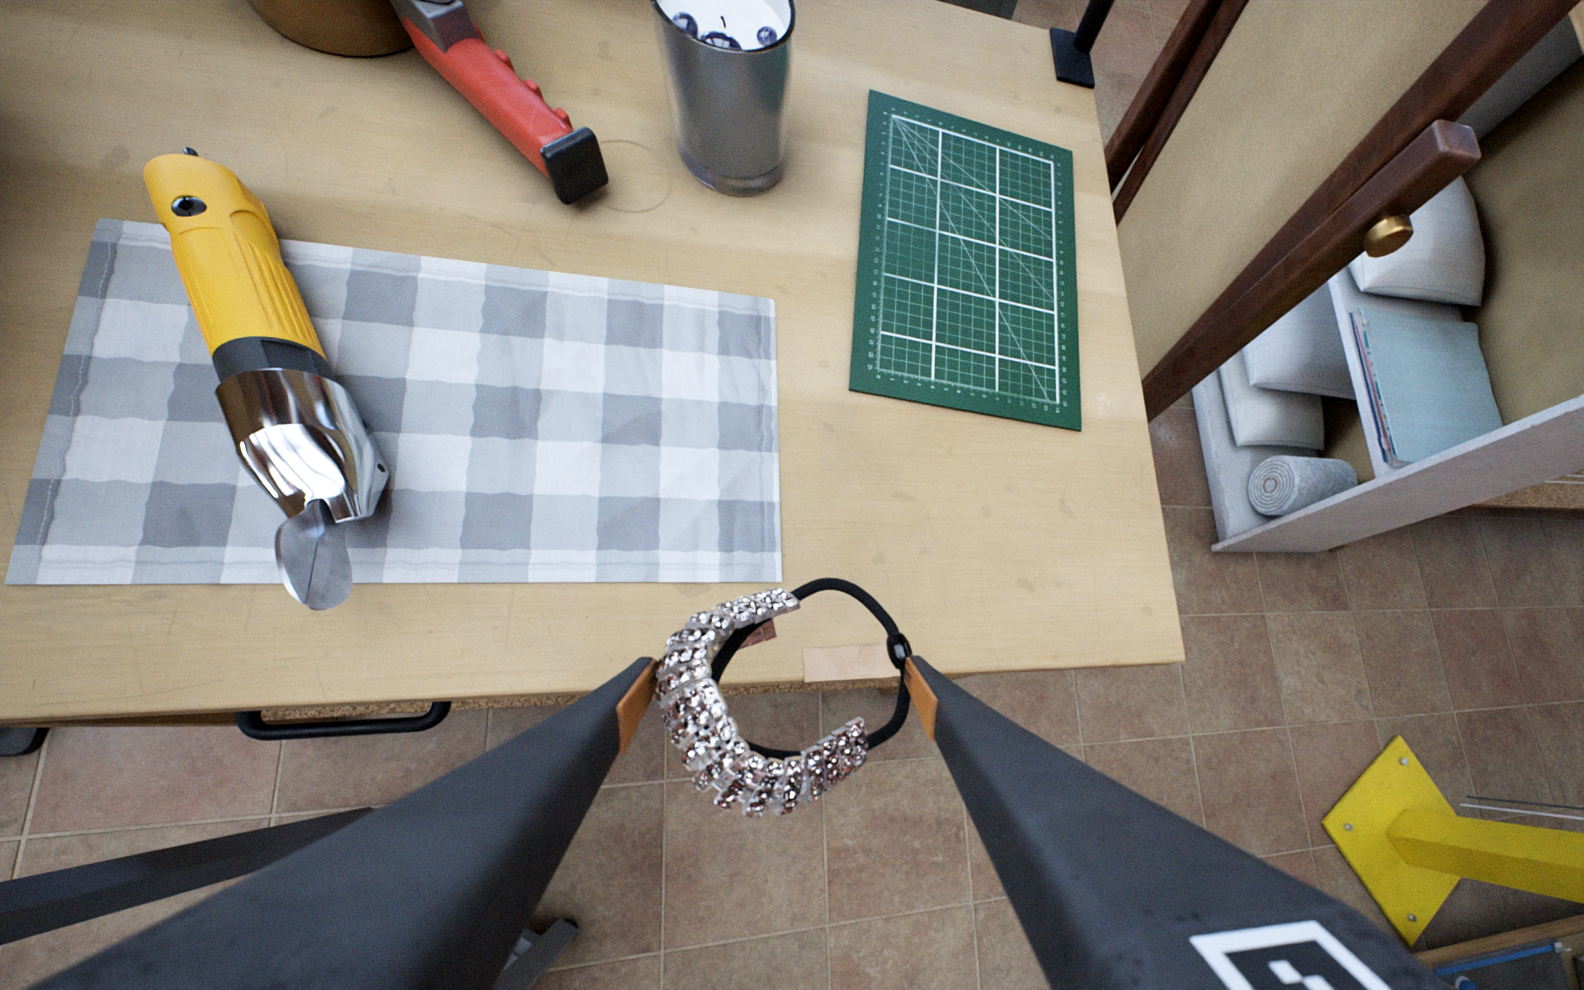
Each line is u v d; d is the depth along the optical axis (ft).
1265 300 1.866
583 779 0.334
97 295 0.953
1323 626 5.110
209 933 0.191
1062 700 4.324
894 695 4.010
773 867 3.591
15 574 0.855
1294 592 5.108
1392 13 1.498
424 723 1.166
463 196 1.146
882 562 1.207
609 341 1.154
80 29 1.034
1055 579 1.302
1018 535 1.302
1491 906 4.931
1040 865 0.267
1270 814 4.571
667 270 1.222
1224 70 2.107
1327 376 4.545
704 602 1.099
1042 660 1.252
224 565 0.921
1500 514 6.028
